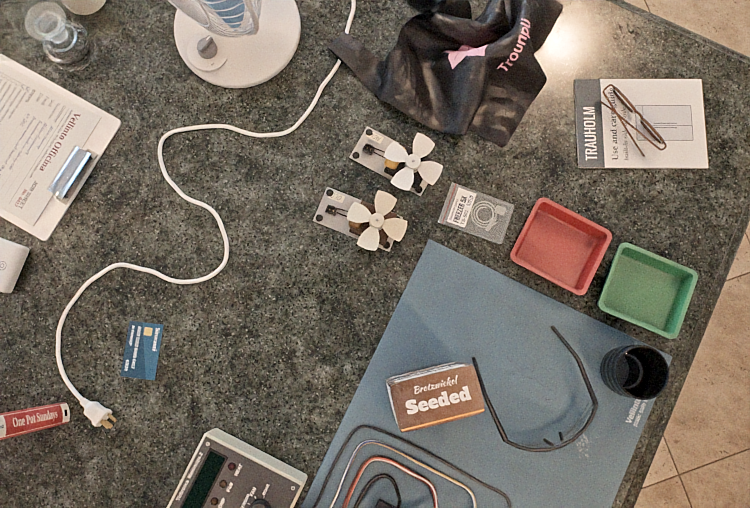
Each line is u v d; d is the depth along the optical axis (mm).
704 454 1912
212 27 904
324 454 1031
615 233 1086
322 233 1084
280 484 952
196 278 1073
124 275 1073
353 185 1097
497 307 1064
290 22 1121
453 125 1081
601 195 1095
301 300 1068
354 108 1117
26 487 1023
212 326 1061
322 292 1070
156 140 1108
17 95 1113
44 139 1102
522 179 1099
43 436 1034
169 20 1140
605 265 1078
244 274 1074
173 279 1067
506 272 1076
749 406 1933
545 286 1072
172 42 1134
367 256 1079
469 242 1083
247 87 1122
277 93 1121
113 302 1066
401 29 1100
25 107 1110
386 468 1025
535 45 1120
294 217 1088
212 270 1075
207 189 1095
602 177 1100
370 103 1119
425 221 1088
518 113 1114
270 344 1057
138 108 1116
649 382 1013
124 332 1059
